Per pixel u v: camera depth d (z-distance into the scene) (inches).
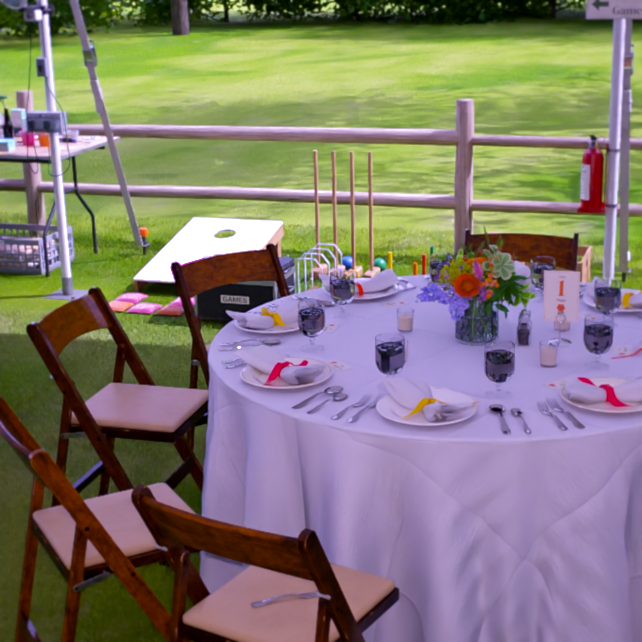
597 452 114.78
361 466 116.98
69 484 112.92
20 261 297.46
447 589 116.18
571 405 121.19
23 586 130.76
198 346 176.21
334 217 281.82
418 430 115.98
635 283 275.49
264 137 310.56
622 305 153.00
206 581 136.89
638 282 275.92
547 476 115.13
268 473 124.05
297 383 125.91
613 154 230.31
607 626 117.94
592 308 153.02
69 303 160.39
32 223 338.12
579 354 136.10
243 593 110.68
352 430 116.90
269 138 310.51
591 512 115.70
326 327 148.19
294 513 125.34
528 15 1242.50
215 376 133.78
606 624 117.92
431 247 280.65
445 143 296.46
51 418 203.46
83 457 187.81
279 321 147.90
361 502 117.80
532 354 136.52
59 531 123.62
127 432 152.26
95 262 307.54
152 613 120.55
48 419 204.18
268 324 147.07
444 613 116.63
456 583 116.27
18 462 187.15
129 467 184.22
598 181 232.08
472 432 115.16
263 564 98.48
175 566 107.75
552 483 115.39
